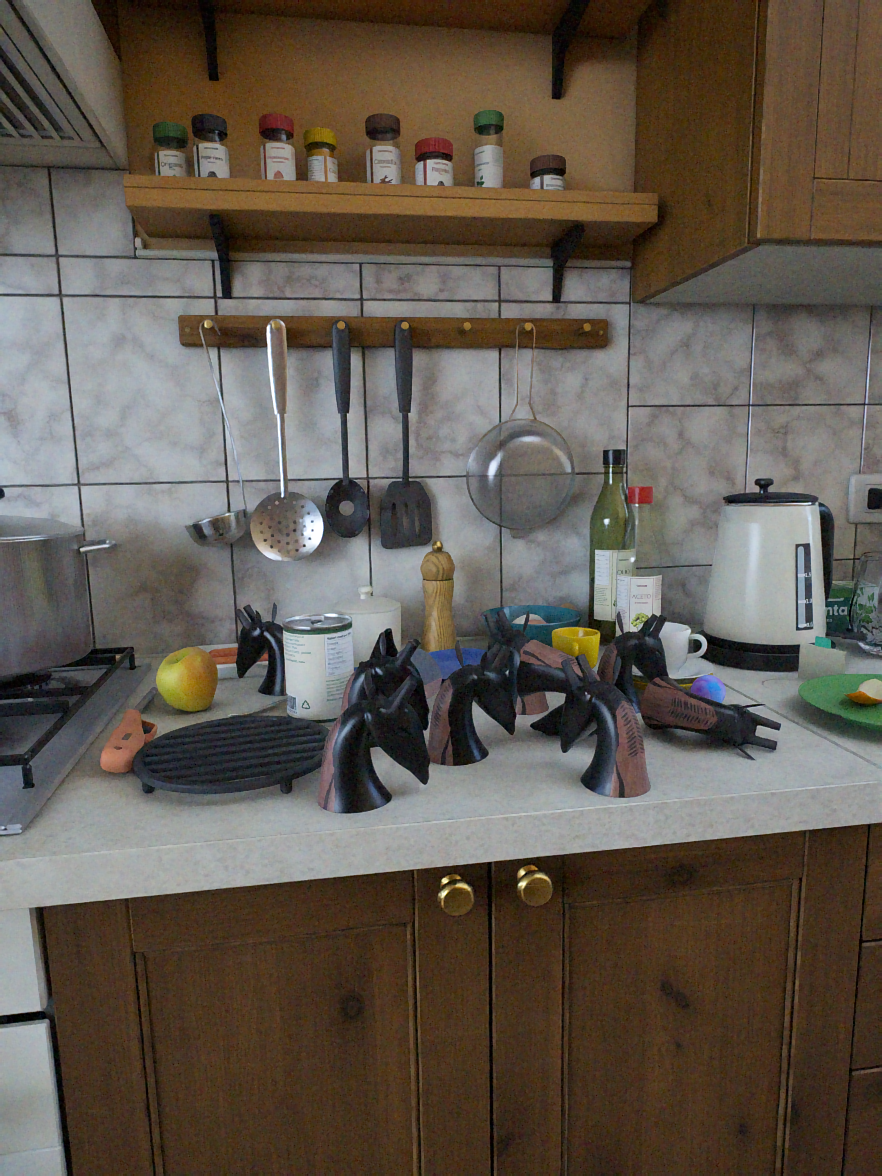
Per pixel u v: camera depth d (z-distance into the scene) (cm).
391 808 62.3
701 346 119.0
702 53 92.8
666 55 101.8
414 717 62.7
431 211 98.1
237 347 108.4
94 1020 61.3
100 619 111.5
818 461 125.2
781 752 72.4
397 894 63.7
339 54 105.3
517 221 101.3
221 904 61.4
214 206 94.1
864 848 70.2
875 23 82.1
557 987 67.5
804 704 86.2
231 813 62.0
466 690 71.1
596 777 64.8
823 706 80.2
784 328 120.7
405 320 107.5
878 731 77.4
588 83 111.0
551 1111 69.4
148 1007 62.5
